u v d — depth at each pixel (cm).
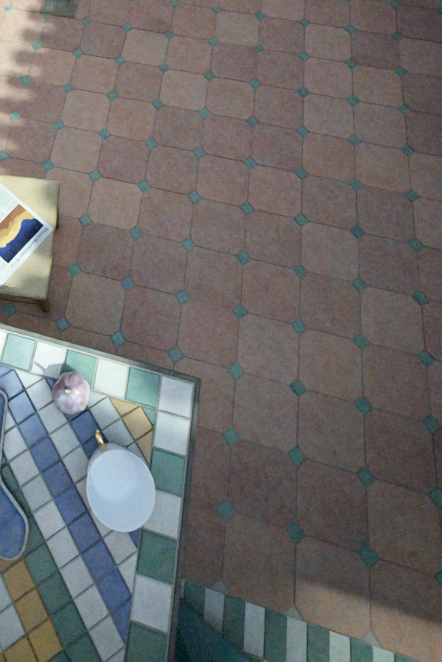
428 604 101.6
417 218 137.8
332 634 100.4
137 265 136.8
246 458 115.0
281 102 157.3
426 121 151.1
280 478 112.8
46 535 50.9
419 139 148.5
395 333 124.9
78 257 138.9
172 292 132.9
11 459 54.4
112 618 47.8
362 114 153.6
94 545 50.4
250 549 107.4
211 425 118.4
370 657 98.5
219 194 144.7
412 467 112.1
